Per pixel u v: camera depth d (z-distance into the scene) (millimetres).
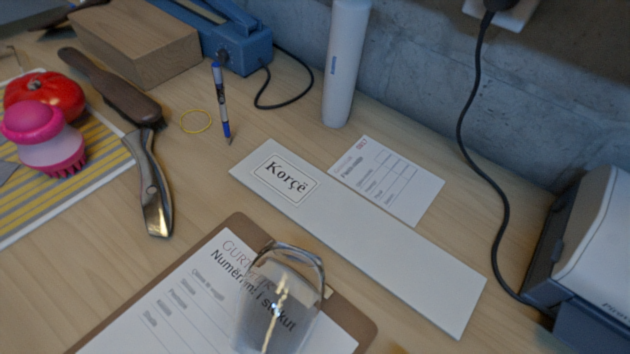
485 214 491
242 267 409
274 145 535
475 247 456
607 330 352
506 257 450
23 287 379
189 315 371
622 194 368
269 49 650
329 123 573
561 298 369
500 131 518
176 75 635
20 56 634
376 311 393
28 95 471
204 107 586
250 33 607
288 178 496
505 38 439
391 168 531
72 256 405
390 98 611
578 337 345
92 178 473
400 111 616
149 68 579
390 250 437
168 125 553
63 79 504
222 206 465
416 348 372
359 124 589
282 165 510
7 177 461
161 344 351
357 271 422
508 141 520
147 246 421
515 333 390
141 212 450
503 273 435
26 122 396
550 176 512
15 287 378
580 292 349
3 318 358
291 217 456
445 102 547
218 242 427
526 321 399
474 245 458
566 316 357
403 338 377
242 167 503
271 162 512
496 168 550
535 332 392
